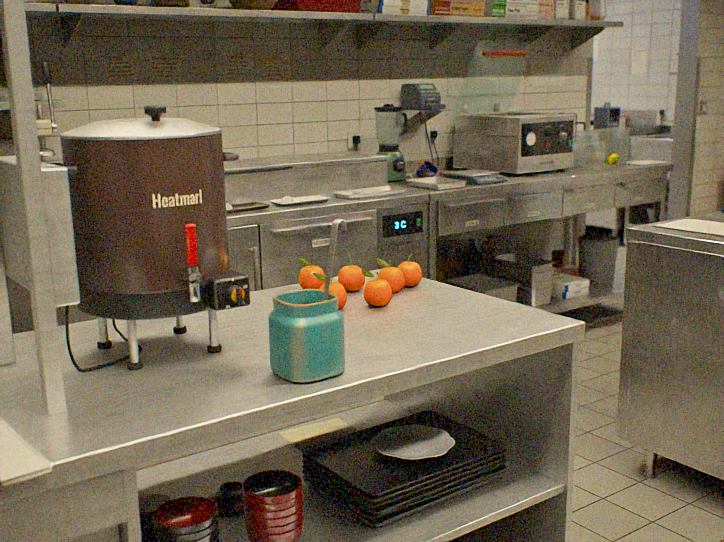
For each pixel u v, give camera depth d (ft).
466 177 13.662
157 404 4.650
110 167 4.852
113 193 4.886
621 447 10.937
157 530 4.999
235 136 13.238
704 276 8.916
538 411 6.441
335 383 4.919
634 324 9.732
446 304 6.559
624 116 23.410
